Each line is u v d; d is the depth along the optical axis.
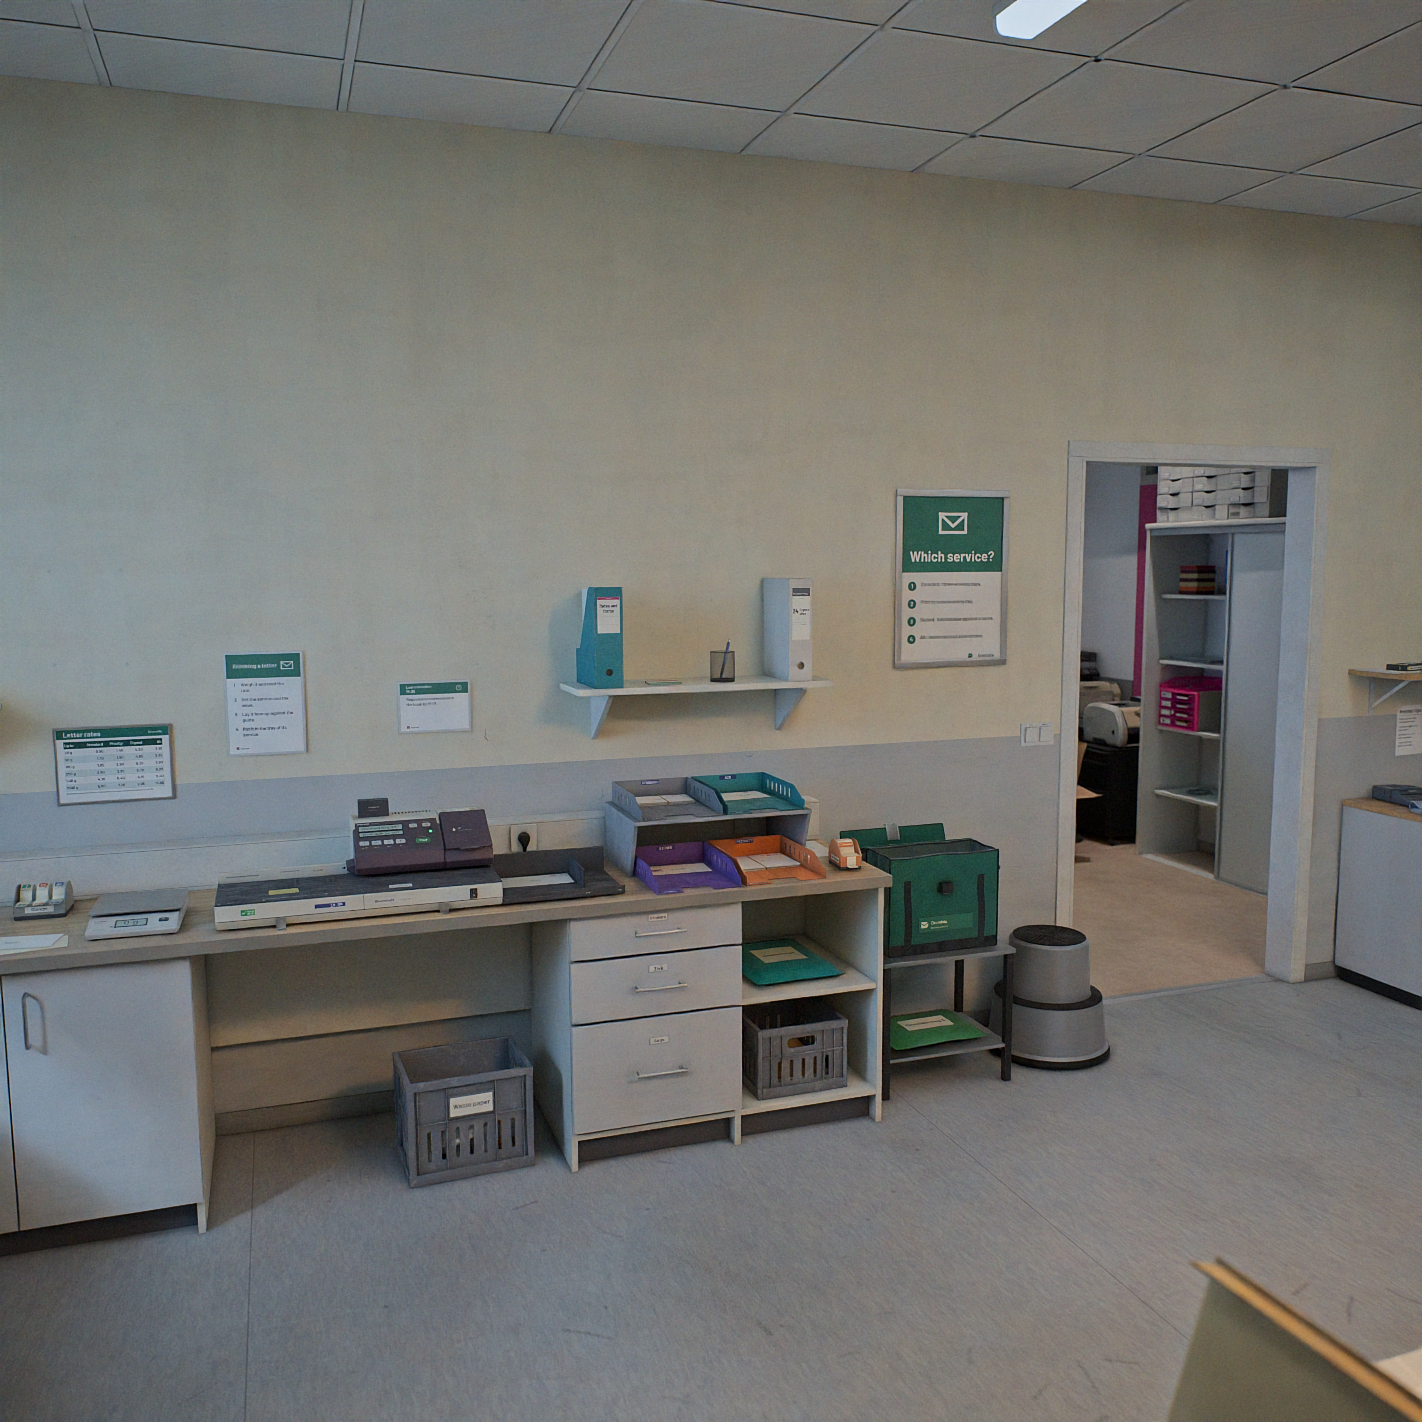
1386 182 4.397
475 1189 3.505
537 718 4.035
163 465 3.598
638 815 3.724
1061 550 4.603
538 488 3.955
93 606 3.579
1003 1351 2.771
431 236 3.768
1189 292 4.661
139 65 3.309
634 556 4.081
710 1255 3.163
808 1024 3.849
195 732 3.705
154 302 3.545
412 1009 3.955
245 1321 2.898
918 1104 4.039
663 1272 3.089
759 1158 3.678
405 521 3.834
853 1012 4.037
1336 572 5.032
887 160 4.124
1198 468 6.865
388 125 3.695
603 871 3.765
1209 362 4.724
